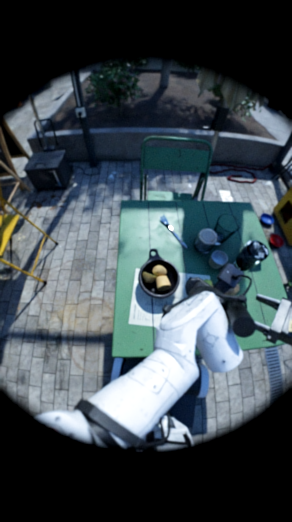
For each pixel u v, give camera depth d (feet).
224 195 6.359
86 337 3.996
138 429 0.494
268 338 1.183
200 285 1.354
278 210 5.648
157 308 2.023
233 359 0.809
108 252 5.106
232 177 6.929
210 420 3.176
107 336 4.023
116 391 0.574
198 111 7.904
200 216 2.710
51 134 6.154
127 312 1.995
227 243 2.479
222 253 2.205
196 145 6.667
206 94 9.707
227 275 1.235
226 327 0.843
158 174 6.852
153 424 0.538
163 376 0.627
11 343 3.824
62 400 3.319
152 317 1.973
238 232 2.578
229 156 7.047
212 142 4.258
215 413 3.247
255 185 6.756
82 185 6.476
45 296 4.433
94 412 0.483
